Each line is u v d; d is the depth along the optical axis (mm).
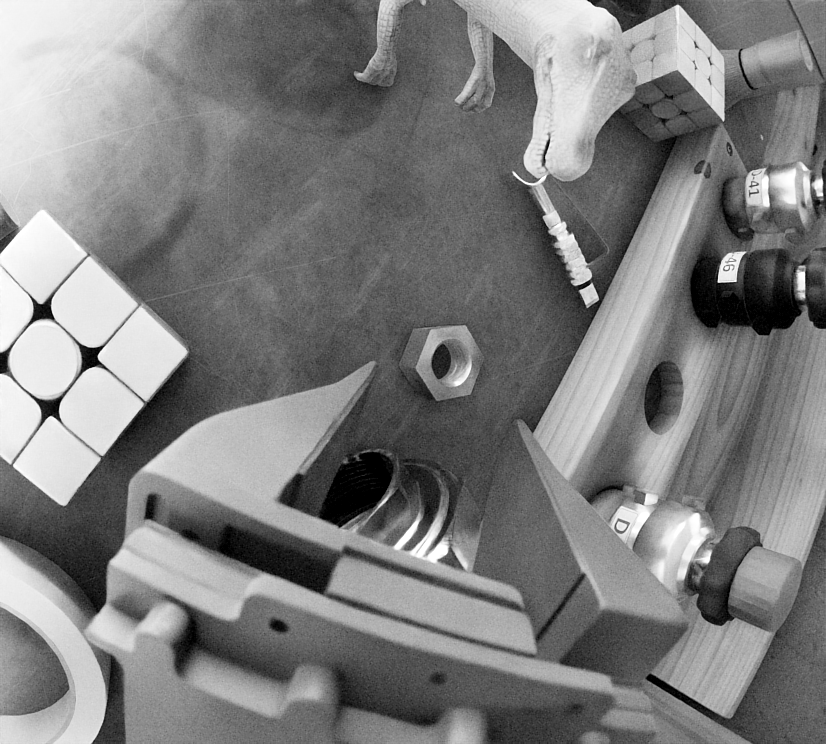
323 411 96
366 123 191
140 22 142
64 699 141
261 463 71
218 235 168
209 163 163
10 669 134
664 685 317
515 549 105
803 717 223
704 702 269
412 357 199
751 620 140
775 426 356
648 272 245
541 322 244
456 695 51
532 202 236
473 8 140
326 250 188
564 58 109
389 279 202
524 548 101
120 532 157
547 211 230
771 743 228
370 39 188
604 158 261
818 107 491
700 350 258
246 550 63
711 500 357
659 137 275
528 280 238
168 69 151
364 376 124
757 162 370
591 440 215
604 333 246
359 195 193
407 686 51
